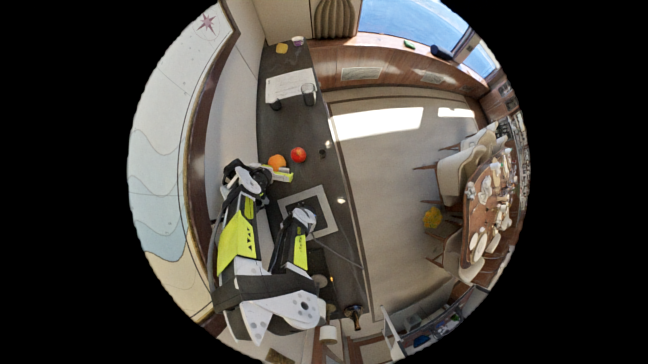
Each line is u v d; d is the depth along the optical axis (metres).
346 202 0.493
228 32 0.204
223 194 0.217
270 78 0.588
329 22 0.666
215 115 0.264
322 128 0.538
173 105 0.105
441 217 1.165
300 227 0.271
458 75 1.034
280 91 0.571
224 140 0.305
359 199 1.324
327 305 0.400
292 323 0.062
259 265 0.105
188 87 0.135
